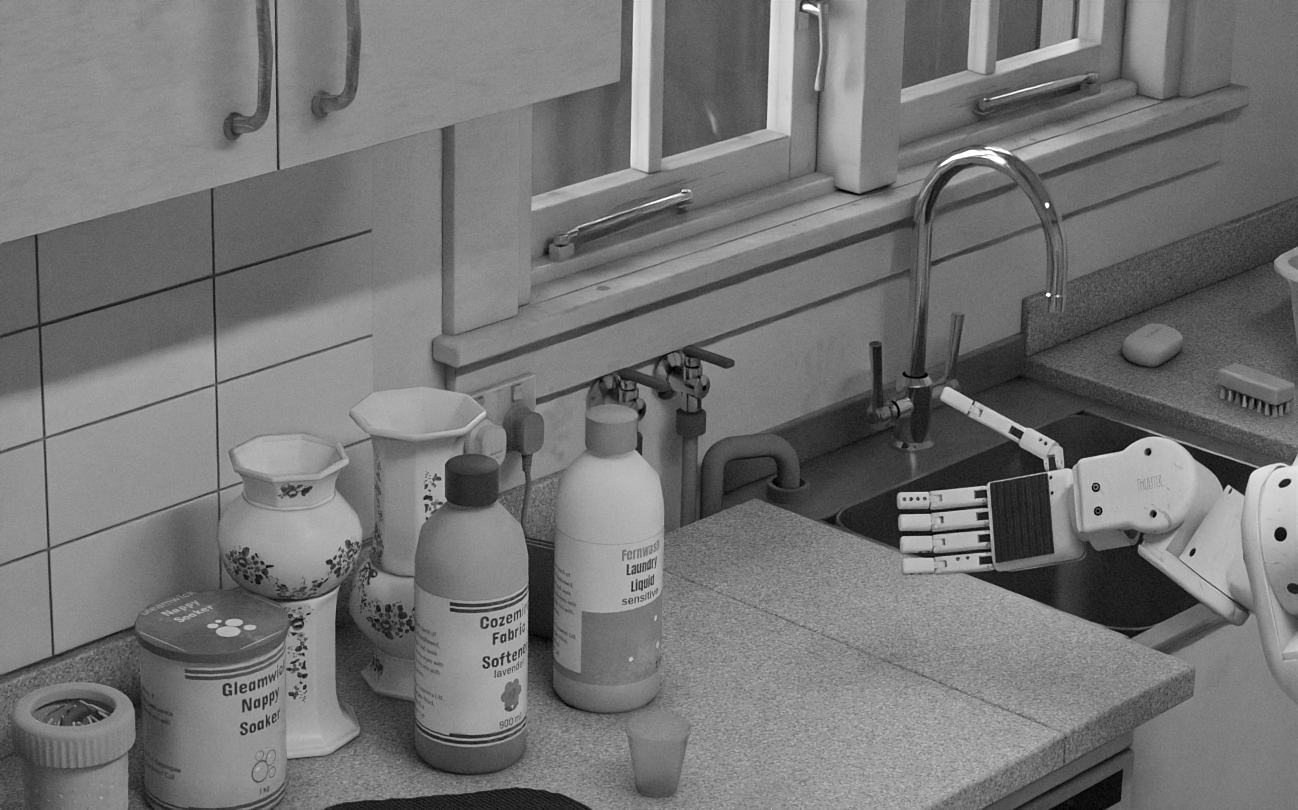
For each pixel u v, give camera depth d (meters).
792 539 3.585
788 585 3.473
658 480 3.153
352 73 2.687
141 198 2.614
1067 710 3.219
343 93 2.698
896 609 3.425
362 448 3.328
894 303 3.924
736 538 3.584
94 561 3.106
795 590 3.462
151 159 2.611
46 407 3.020
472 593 2.999
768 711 3.201
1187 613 3.484
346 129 2.756
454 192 3.318
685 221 3.677
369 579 3.183
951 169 3.753
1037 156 3.998
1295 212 4.505
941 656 3.324
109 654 3.134
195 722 2.927
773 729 3.166
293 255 3.196
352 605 3.200
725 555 3.541
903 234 3.877
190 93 2.624
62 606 3.091
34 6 2.493
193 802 2.954
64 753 2.837
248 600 3.004
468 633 3.012
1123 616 4.041
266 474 3.004
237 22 2.641
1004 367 4.093
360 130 2.767
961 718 3.197
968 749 3.137
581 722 3.169
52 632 3.092
